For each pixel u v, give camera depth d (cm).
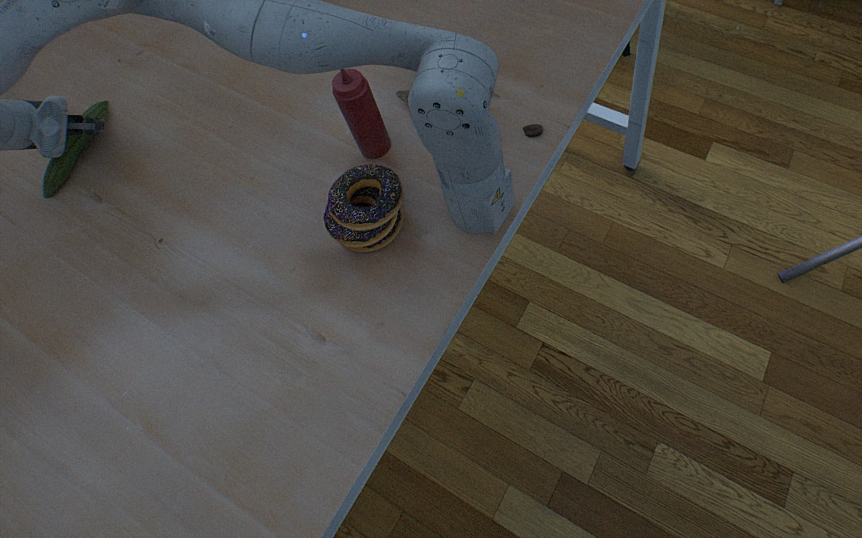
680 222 186.6
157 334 84.7
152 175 101.8
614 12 120.8
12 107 86.5
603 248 182.6
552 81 110.4
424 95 68.2
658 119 211.5
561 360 163.0
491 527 140.0
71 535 69.8
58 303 88.2
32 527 70.3
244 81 114.3
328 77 113.8
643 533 137.8
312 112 108.7
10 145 86.6
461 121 70.2
